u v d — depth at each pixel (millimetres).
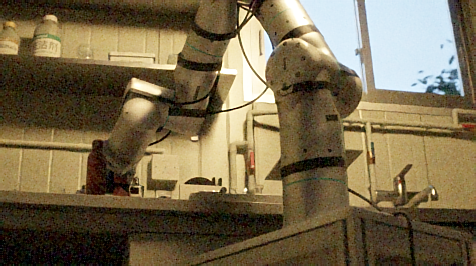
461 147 2576
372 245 1065
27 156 2237
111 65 2177
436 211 1730
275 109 2405
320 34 1567
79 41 2433
